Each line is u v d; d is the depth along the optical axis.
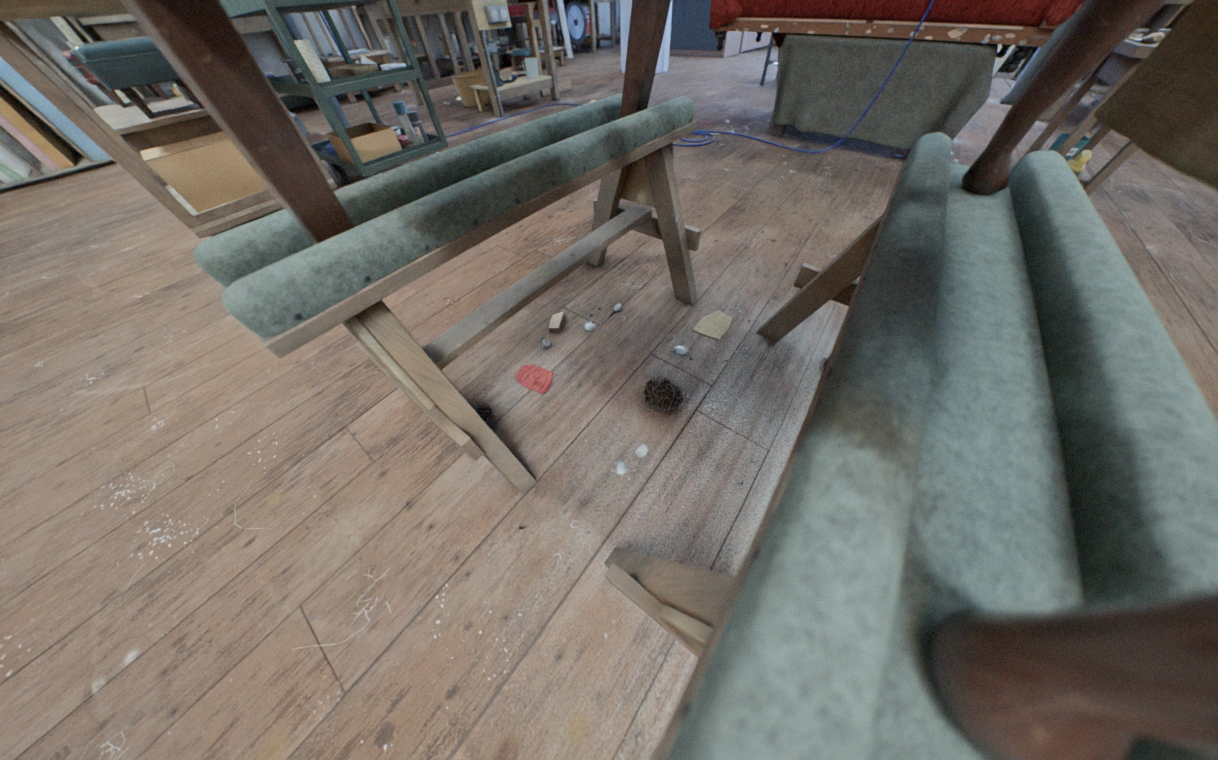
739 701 0.105
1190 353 0.795
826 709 0.098
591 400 0.770
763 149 1.906
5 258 1.424
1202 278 1.005
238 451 0.704
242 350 0.925
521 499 0.627
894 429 0.162
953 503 0.176
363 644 0.480
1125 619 0.079
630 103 0.656
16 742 0.404
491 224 0.435
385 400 0.788
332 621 0.499
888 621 0.116
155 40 0.208
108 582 0.535
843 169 1.678
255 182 1.174
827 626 0.112
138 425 0.759
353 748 0.406
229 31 0.211
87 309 1.103
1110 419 0.175
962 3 1.273
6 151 2.281
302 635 0.487
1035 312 0.276
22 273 1.312
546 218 1.383
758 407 0.742
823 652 0.107
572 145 0.495
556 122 0.608
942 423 0.209
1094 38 0.306
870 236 0.579
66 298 1.158
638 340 0.892
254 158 0.262
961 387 0.227
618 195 0.893
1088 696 0.084
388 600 0.518
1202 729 0.065
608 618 0.498
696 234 0.846
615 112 0.712
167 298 1.124
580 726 0.418
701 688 0.126
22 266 1.357
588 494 0.628
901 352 0.195
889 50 1.502
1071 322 0.234
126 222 1.628
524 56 4.452
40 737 0.408
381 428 0.736
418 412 0.763
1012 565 0.155
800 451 0.197
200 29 0.201
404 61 2.921
